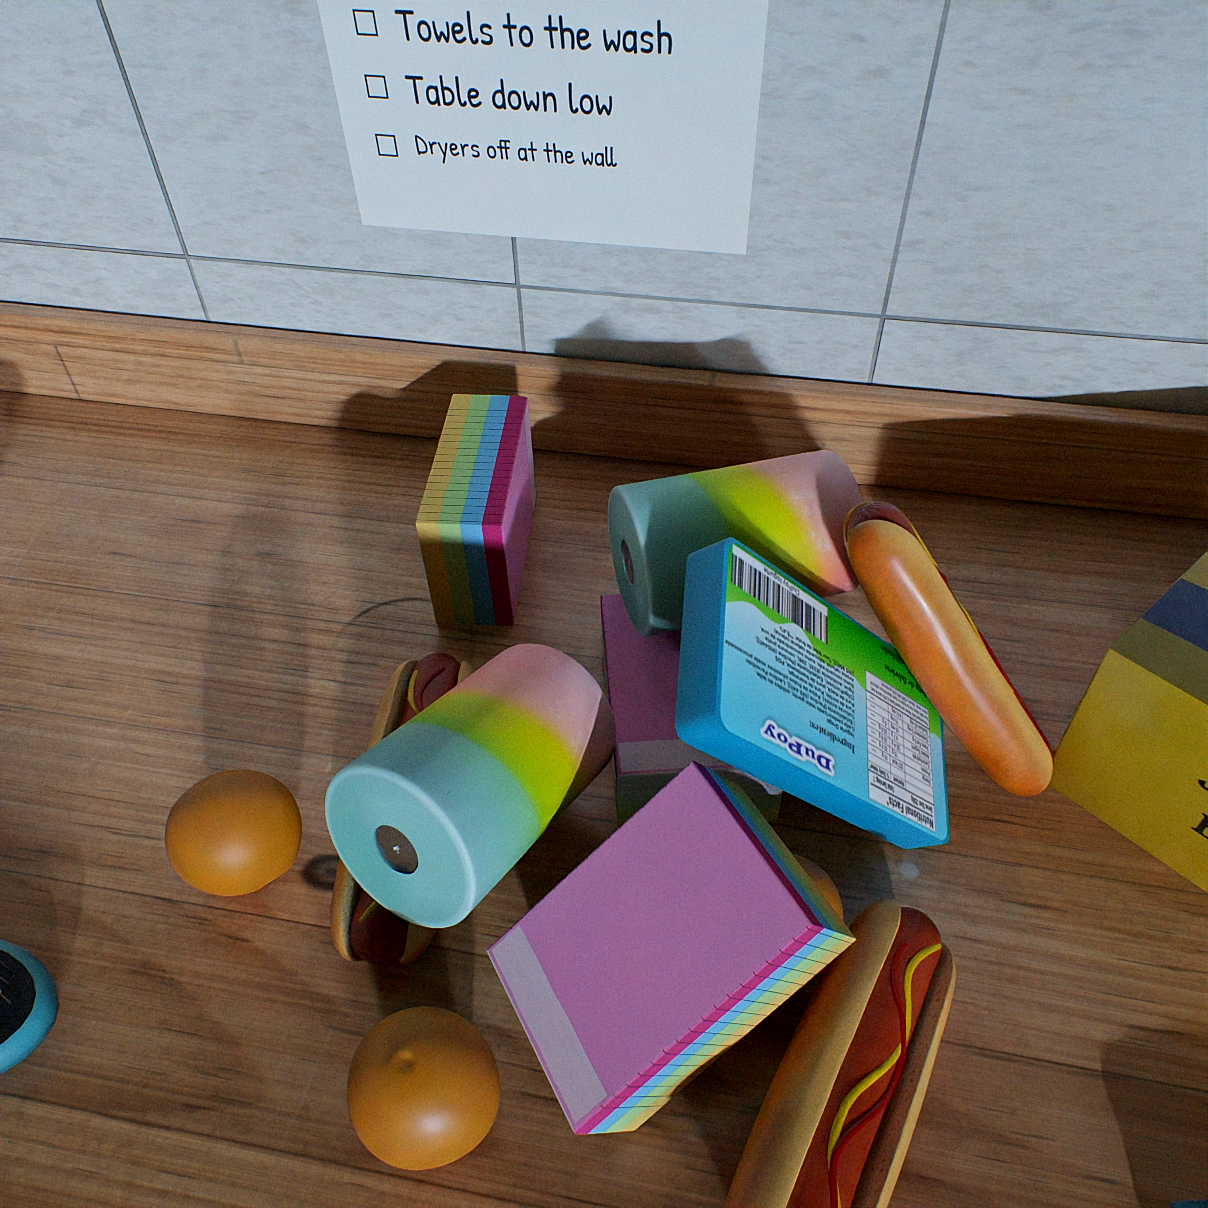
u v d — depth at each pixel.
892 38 0.445
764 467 0.442
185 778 0.462
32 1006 0.376
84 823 0.447
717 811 0.340
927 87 0.456
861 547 0.397
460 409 0.538
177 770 0.465
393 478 0.609
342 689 0.496
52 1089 0.370
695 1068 0.345
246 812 0.394
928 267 0.514
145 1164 0.352
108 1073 0.373
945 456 0.571
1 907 0.420
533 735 0.376
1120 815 0.428
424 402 0.614
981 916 0.409
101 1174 0.351
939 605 0.398
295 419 0.644
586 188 0.517
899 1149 0.330
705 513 0.422
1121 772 0.416
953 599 0.402
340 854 0.375
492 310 0.581
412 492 0.600
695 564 0.375
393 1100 0.318
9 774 0.465
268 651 0.514
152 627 0.527
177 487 0.606
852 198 0.497
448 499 0.487
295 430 0.644
